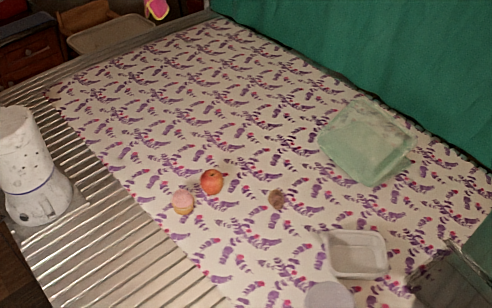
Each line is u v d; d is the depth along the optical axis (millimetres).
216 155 1232
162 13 1316
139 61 1568
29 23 1805
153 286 955
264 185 1162
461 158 1274
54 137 1275
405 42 1235
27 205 990
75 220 1067
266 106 1393
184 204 1058
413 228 1085
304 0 1462
